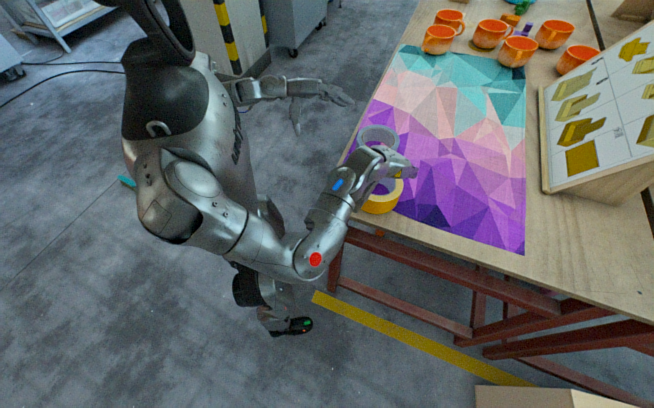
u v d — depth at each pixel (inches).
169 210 10.76
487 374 43.47
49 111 86.35
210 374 44.73
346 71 93.58
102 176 70.06
